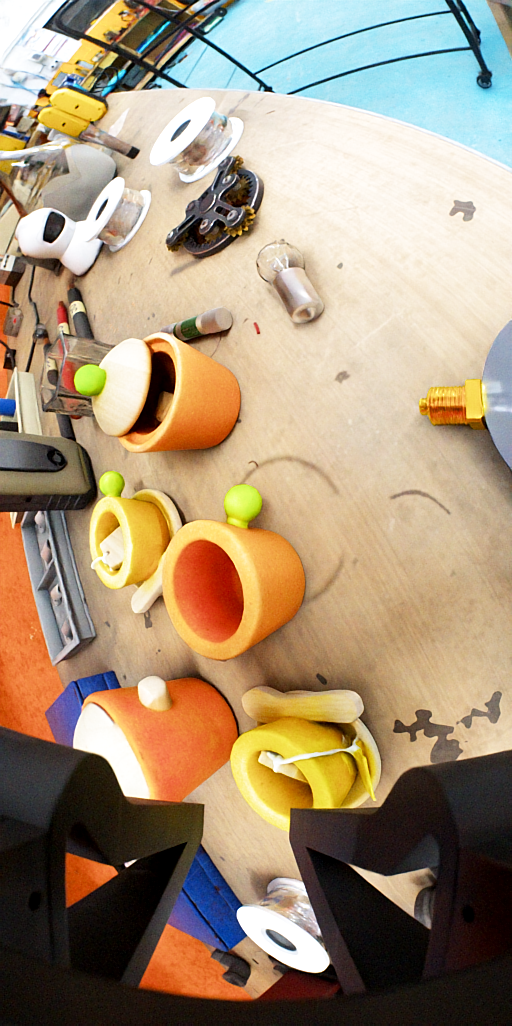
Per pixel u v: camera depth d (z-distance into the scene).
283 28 1.048
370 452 0.140
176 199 0.224
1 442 0.226
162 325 0.228
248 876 0.197
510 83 0.484
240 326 0.181
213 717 0.179
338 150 0.133
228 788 0.202
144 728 0.147
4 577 0.429
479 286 0.105
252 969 0.208
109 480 0.203
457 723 0.117
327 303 0.148
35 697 0.374
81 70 1.803
